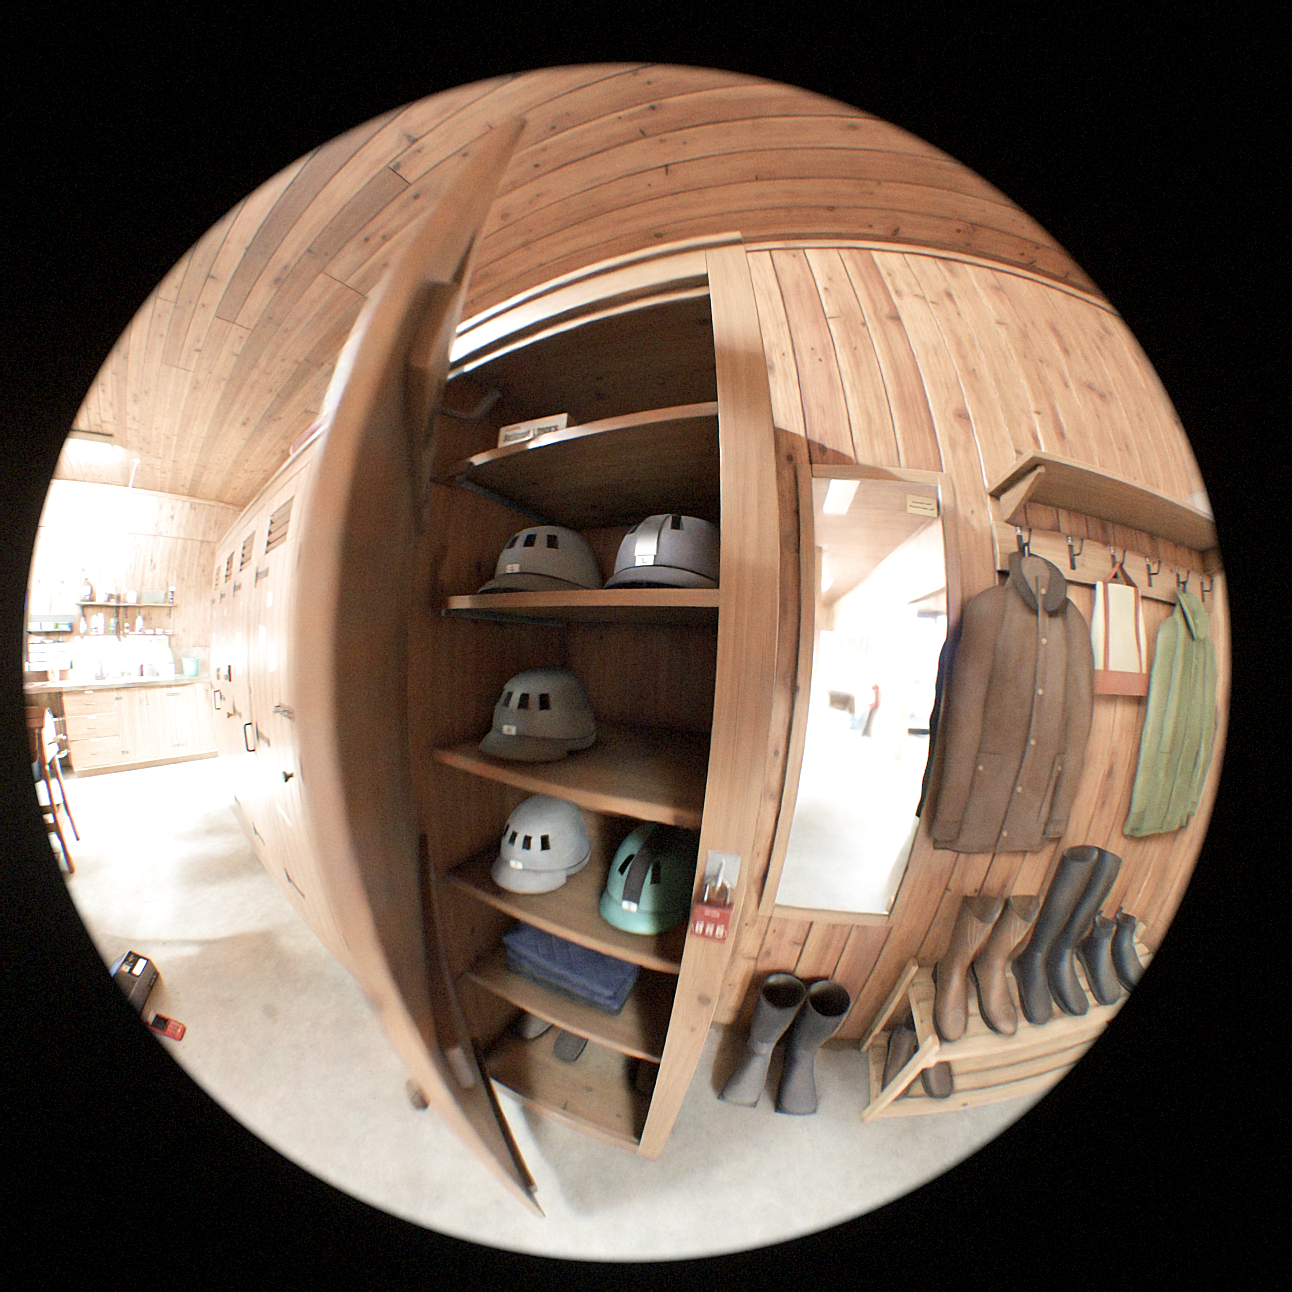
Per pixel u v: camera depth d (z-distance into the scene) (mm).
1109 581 465
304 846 899
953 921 679
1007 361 531
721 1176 346
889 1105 413
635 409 840
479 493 742
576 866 763
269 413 1503
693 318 503
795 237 716
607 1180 351
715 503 812
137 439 931
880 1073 545
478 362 533
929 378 666
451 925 696
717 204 638
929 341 639
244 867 1268
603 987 620
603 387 747
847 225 585
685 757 740
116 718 1357
